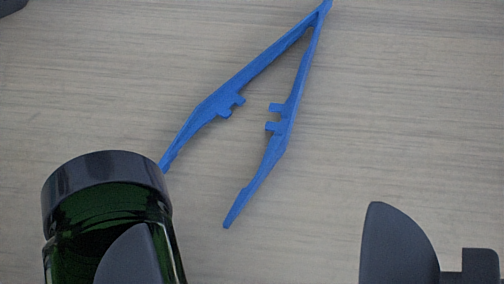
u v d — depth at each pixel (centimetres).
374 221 13.5
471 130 28.7
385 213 13.8
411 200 26.6
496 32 32.5
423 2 34.2
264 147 28.7
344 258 25.1
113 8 35.0
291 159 28.2
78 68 32.2
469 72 30.9
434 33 32.7
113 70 32.1
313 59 31.9
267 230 26.0
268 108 29.2
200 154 28.6
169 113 30.1
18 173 28.4
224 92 30.0
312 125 29.3
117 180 22.6
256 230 26.1
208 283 24.7
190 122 28.8
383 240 13.1
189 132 28.7
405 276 12.9
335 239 25.6
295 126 29.3
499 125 28.8
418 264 13.2
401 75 31.0
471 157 27.8
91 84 31.5
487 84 30.4
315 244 25.5
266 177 27.6
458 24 33.0
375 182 27.2
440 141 28.4
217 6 34.7
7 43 33.6
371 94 30.3
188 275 24.9
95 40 33.5
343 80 31.0
